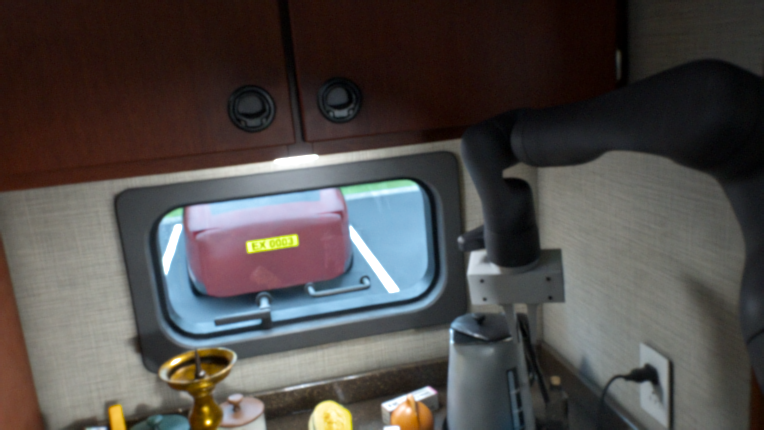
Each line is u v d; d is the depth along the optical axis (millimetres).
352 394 1376
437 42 944
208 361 1045
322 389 1360
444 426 1230
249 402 1231
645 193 1022
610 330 1181
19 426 1157
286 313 1394
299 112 945
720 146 540
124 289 1258
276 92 913
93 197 1213
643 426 1112
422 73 949
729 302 874
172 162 925
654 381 1040
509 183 885
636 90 610
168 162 924
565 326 1352
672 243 974
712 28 839
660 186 983
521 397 1140
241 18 885
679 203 946
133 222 1227
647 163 1007
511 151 835
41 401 1270
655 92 584
